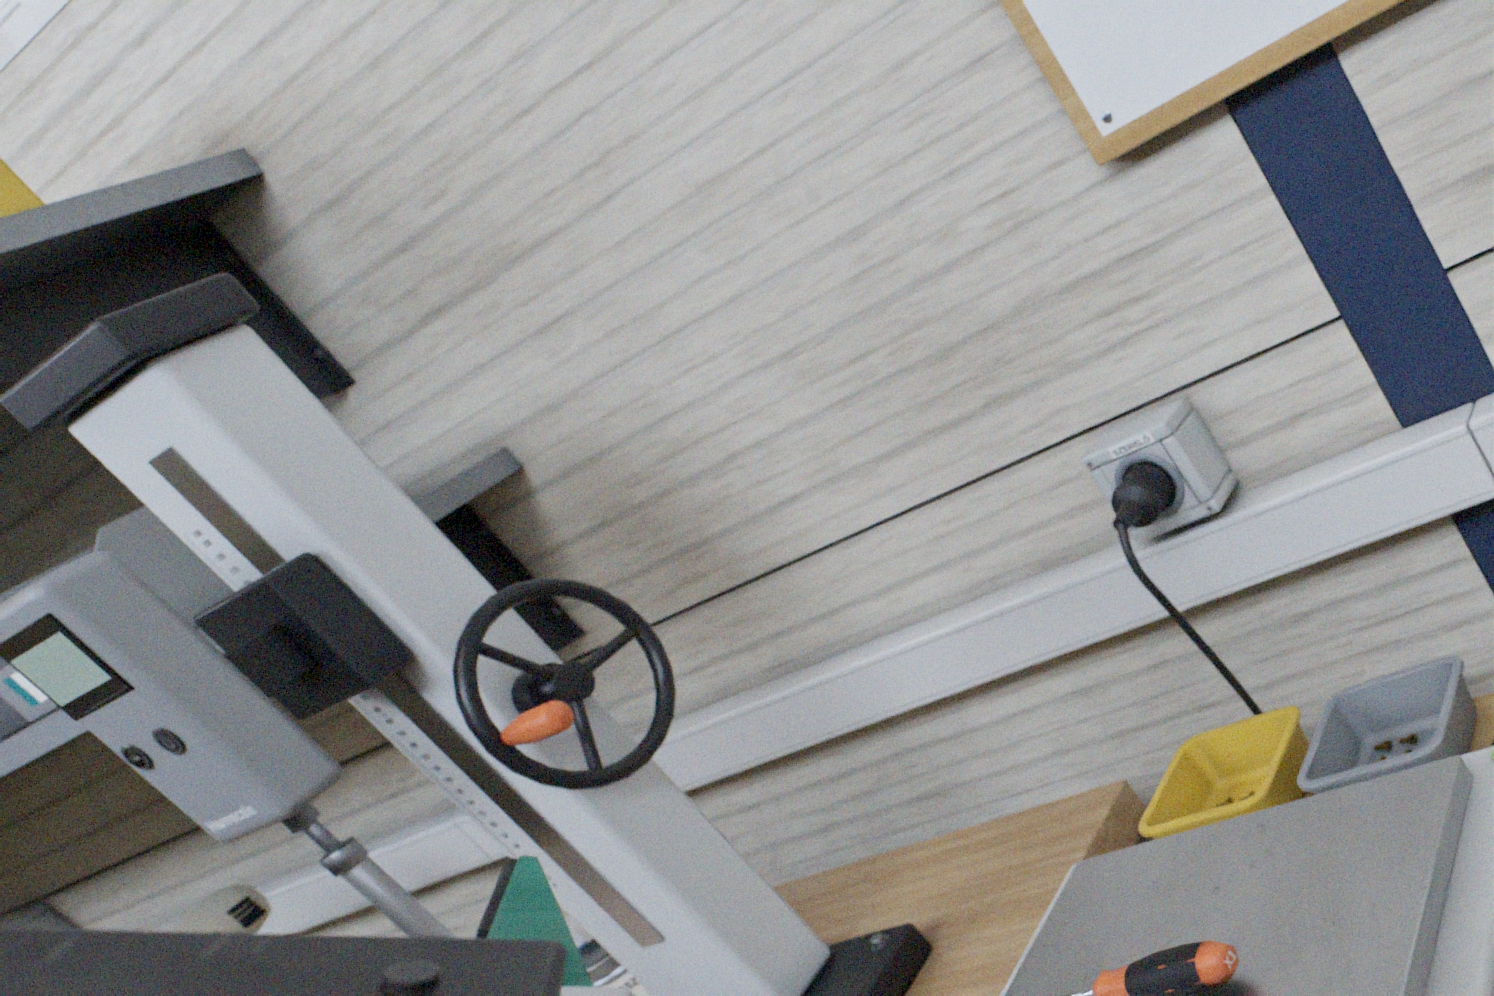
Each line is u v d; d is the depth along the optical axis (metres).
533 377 1.059
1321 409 0.936
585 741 0.811
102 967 0.157
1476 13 0.775
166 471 0.741
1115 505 0.915
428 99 0.943
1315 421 0.941
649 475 1.091
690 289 0.986
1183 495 0.938
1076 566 1.030
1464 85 0.799
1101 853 0.990
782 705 1.149
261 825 0.715
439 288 1.031
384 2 0.908
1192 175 0.862
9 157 1.044
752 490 1.078
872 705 1.127
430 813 1.404
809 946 0.944
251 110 0.976
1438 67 0.796
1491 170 0.823
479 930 0.224
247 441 0.731
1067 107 0.835
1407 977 0.571
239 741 0.697
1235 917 0.669
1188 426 0.938
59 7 0.959
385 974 0.166
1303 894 0.657
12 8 0.968
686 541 1.123
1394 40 0.792
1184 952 0.620
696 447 1.066
